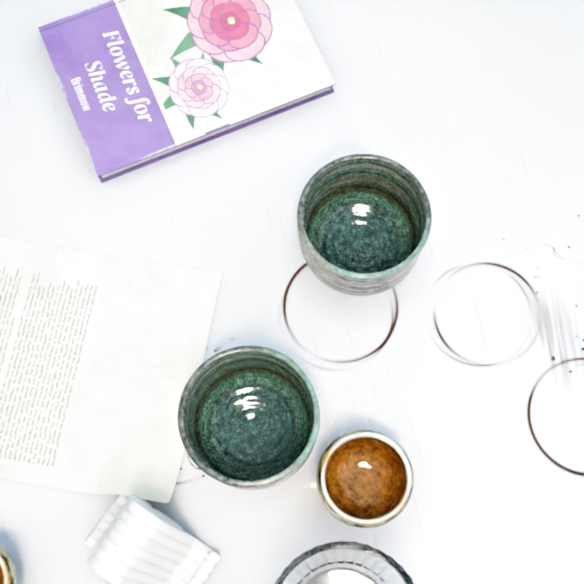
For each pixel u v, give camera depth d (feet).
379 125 2.766
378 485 2.420
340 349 2.579
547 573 2.411
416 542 2.435
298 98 2.737
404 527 2.445
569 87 2.796
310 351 2.578
